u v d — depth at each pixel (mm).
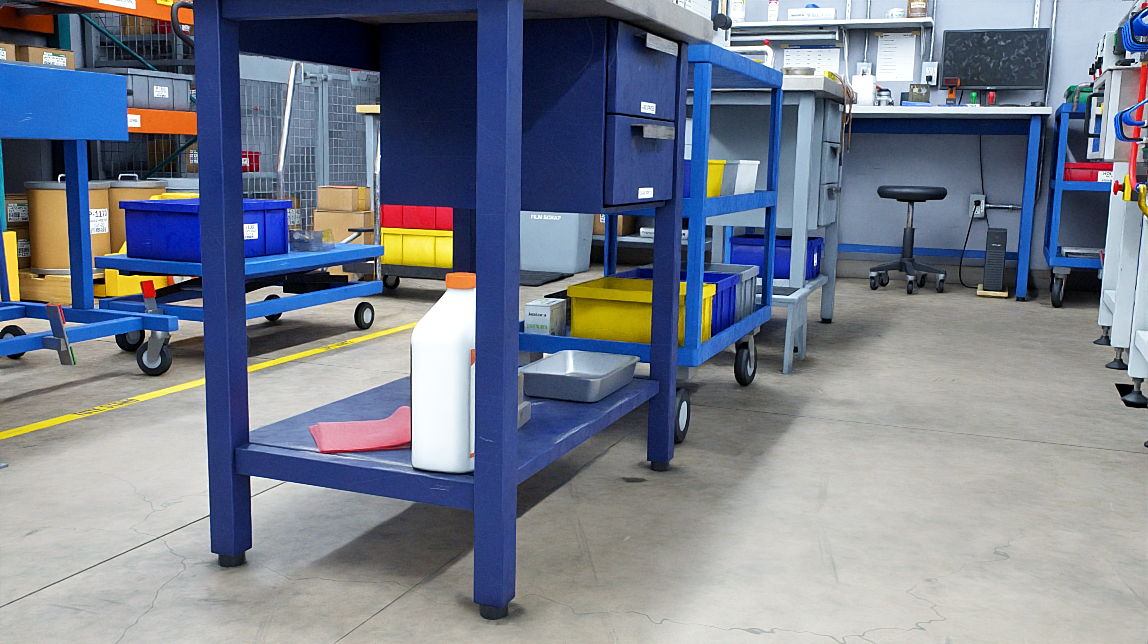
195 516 1856
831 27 5635
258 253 3345
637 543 1772
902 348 3692
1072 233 5485
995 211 5607
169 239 3160
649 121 1909
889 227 5817
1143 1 2916
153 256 3195
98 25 5384
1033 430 2586
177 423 2480
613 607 1518
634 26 1797
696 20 1981
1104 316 3843
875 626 1474
